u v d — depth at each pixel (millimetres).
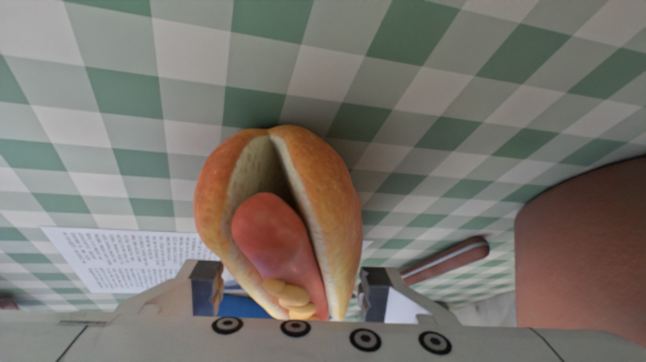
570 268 147
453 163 148
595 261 140
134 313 106
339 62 97
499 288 375
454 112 119
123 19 81
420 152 139
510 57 100
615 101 121
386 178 154
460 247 229
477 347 89
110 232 179
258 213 85
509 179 164
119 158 127
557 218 162
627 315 125
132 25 83
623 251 134
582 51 101
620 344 93
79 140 117
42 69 92
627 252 133
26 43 85
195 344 85
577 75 109
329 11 84
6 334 85
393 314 130
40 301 279
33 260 204
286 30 87
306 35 89
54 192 143
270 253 87
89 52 88
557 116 126
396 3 83
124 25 83
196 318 95
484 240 222
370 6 84
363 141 130
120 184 142
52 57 89
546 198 172
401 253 247
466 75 105
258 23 85
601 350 91
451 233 220
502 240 239
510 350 89
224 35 87
